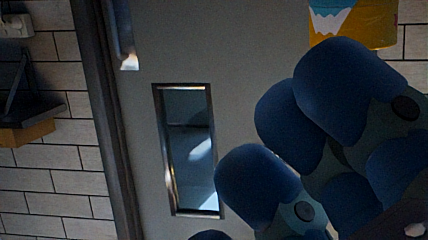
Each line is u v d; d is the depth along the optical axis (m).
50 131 2.112
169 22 1.959
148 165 2.234
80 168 2.229
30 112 2.007
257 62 1.944
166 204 2.294
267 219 0.117
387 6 0.456
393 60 1.761
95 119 2.107
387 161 0.089
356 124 0.092
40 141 2.220
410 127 0.090
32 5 1.975
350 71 0.091
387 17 0.460
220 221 2.266
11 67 2.105
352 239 0.060
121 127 2.170
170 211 2.304
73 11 1.941
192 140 6.123
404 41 1.729
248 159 0.115
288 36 1.880
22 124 1.900
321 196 0.110
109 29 2.024
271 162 0.117
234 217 2.242
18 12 2.000
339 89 0.092
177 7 1.929
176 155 5.687
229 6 1.884
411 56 1.740
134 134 2.188
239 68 1.969
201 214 2.269
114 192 2.232
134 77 2.082
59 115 2.146
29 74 2.087
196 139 6.149
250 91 1.996
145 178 2.264
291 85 0.108
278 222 0.115
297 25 1.857
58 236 2.412
